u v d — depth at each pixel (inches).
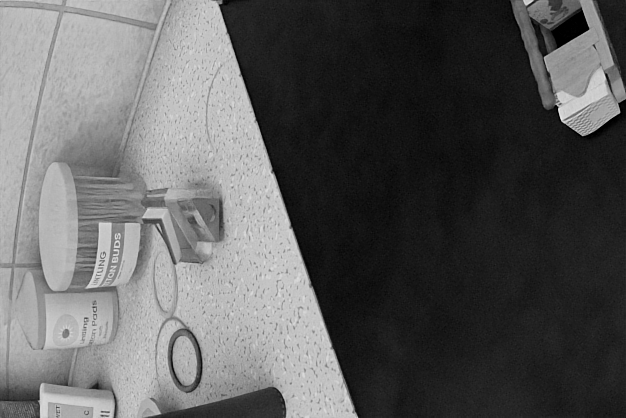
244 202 14.07
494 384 8.30
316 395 12.37
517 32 8.09
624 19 6.75
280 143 11.57
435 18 9.11
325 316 10.68
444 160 9.01
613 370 6.91
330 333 10.59
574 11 6.95
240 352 14.14
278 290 13.21
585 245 7.34
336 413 11.97
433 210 9.14
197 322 15.41
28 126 15.28
